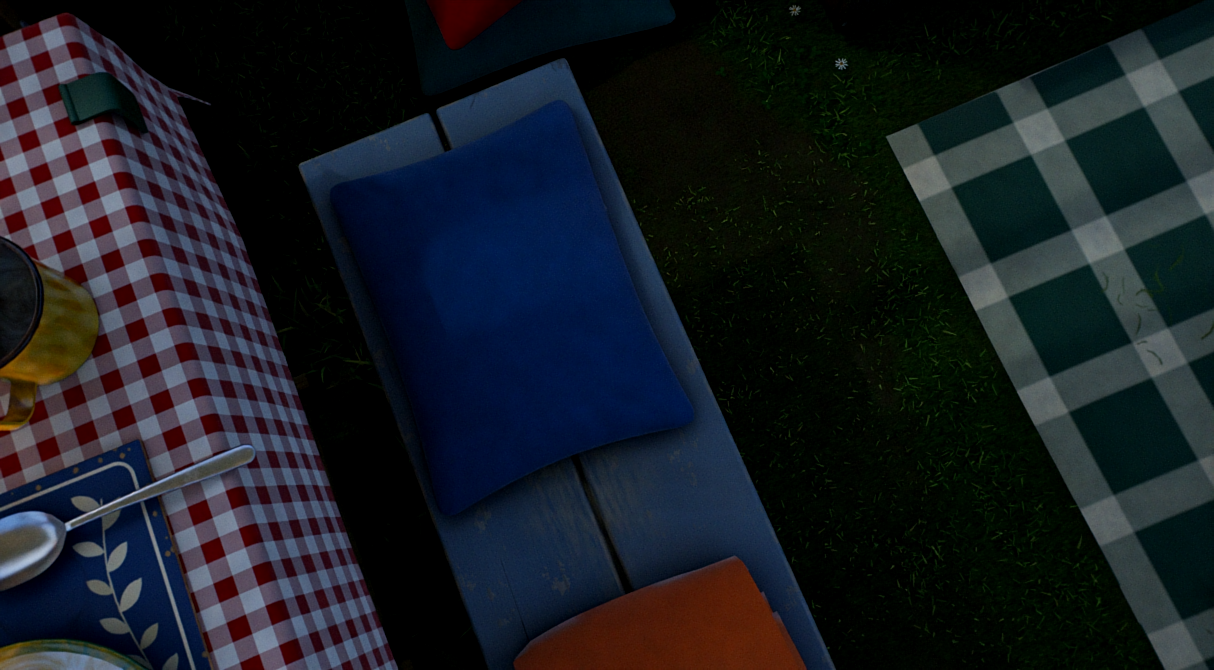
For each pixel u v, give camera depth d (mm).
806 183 1430
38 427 652
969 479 1347
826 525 1343
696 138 1449
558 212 921
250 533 636
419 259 915
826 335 1389
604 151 978
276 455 710
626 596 888
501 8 1307
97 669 604
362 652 707
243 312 762
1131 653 1300
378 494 1376
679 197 1434
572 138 951
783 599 895
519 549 912
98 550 632
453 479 896
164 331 660
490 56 1415
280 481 700
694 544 906
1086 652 1302
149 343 659
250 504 648
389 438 1389
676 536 908
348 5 1509
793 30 1472
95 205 678
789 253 1413
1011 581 1321
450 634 1339
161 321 662
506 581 908
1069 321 1375
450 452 895
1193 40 1439
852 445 1361
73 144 687
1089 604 1310
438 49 1403
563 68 994
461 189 928
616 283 915
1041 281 1387
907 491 1347
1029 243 1397
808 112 1449
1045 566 1323
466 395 891
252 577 630
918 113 1441
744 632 836
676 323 944
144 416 651
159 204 708
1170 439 1342
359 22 1503
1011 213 1406
